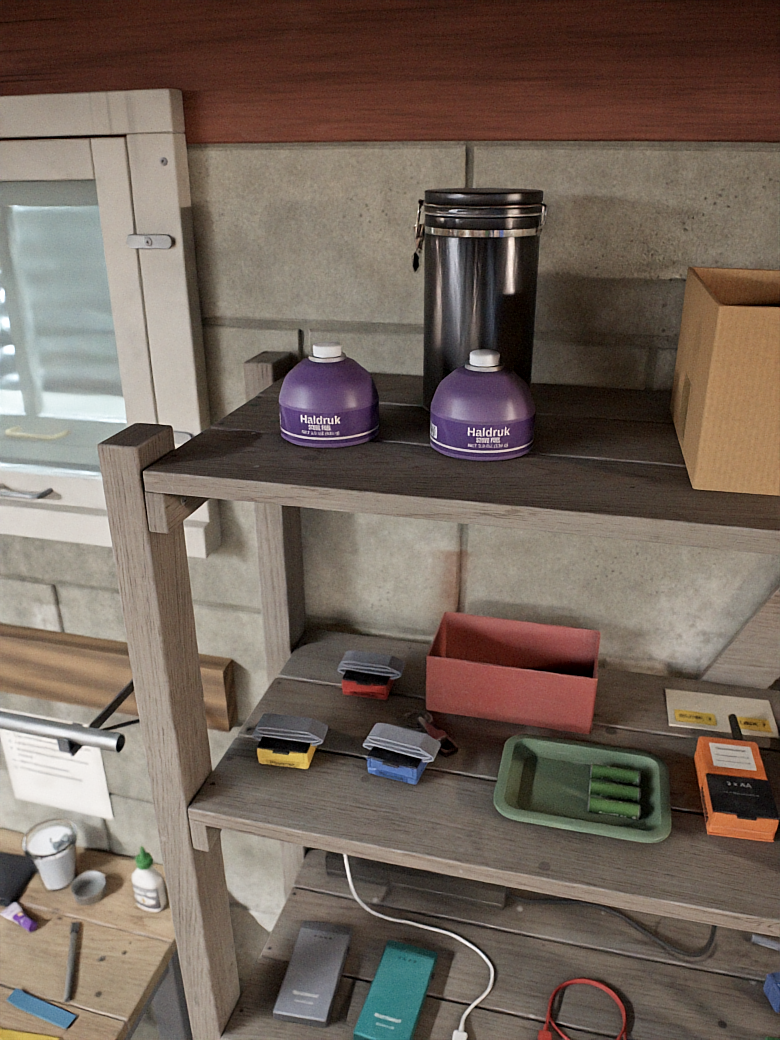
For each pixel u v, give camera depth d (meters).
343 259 0.957
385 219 0.927
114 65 0.934
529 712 0.941
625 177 0.848
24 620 1.312
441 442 0.710
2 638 1.292
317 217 0.946
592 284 0.899
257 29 0.881
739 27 0.771
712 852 0.773
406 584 1.107
